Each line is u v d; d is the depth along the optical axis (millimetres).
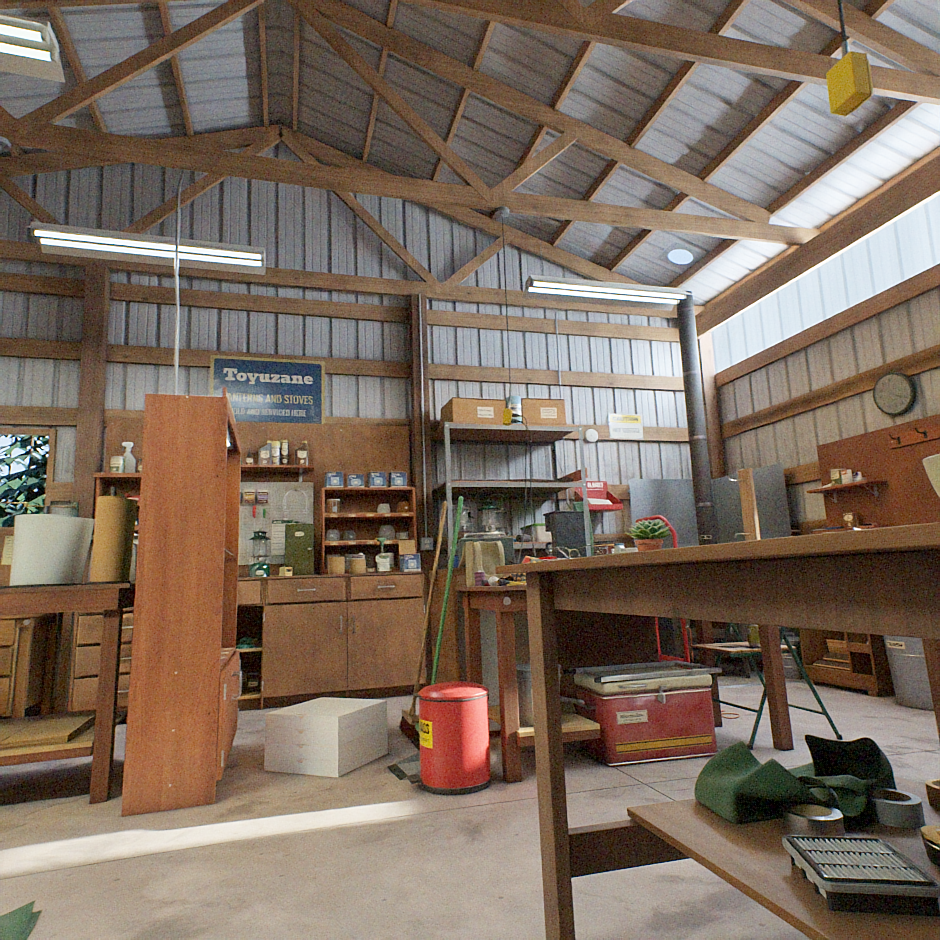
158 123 5497
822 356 5383
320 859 2060
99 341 5101
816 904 1144
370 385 5809
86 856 2194
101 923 1748
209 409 2897
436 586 3840
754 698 4388
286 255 5807
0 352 5034
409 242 6152
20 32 2436
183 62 5004
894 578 712
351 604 4892
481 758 2676
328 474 5284
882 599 726
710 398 6554
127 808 2564
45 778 3170
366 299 5938
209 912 1767
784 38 4053
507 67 4759
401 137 5719
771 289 5637
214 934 1655
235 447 3845
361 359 5788
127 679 4422
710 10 4028
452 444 5921
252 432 5414
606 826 1558
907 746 3146
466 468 5918
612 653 3643
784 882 1223
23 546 2849
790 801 1481
